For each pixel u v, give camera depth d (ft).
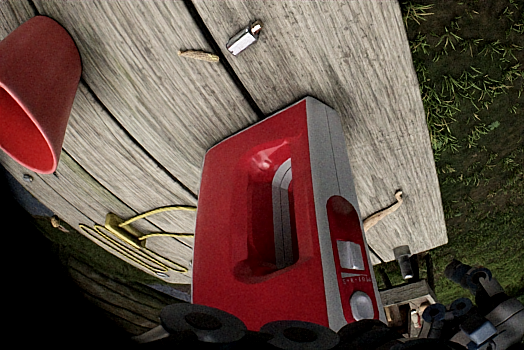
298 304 0.446
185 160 0.998
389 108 0.970
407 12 3.680
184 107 0.866
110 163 0.979
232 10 0.727
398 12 0.794
